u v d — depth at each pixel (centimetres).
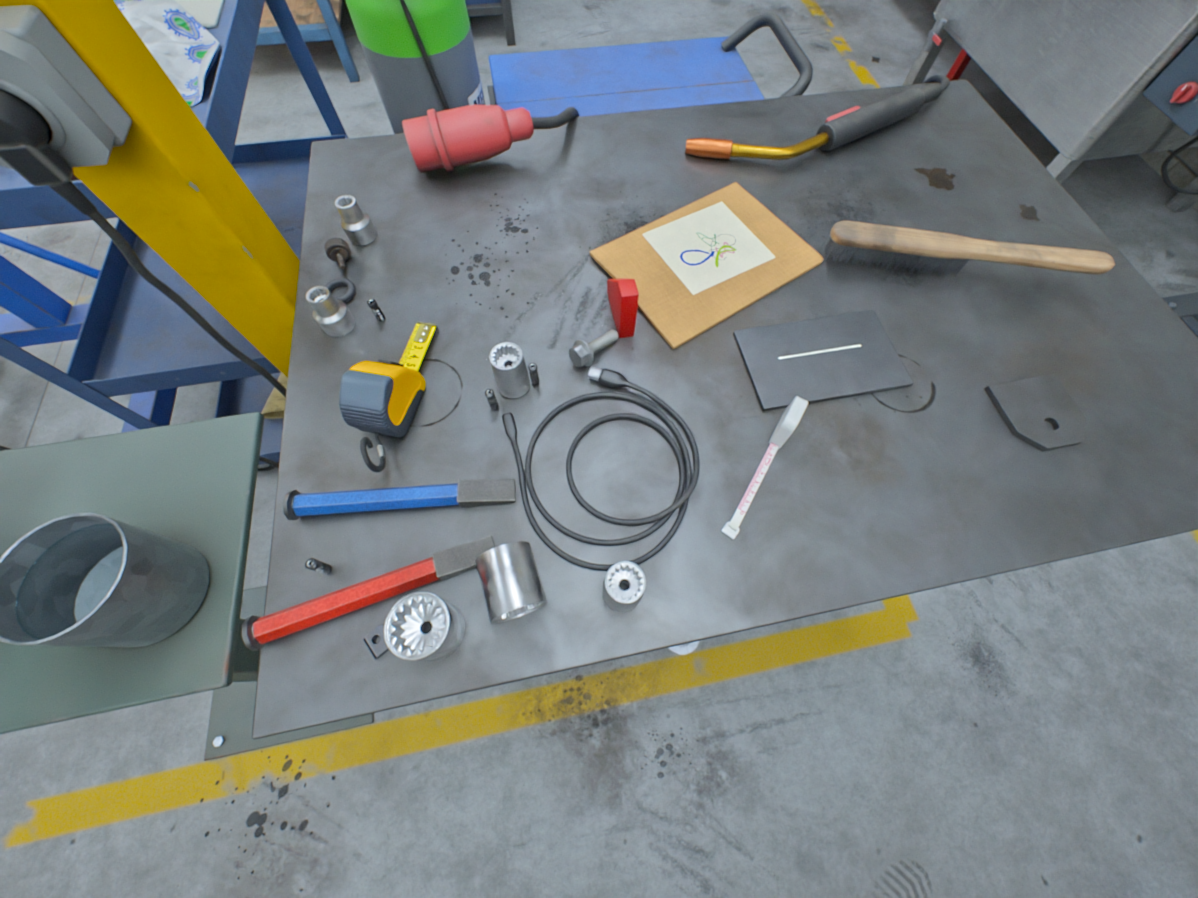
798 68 90.3
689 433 43.1
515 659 35.3
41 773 100.2
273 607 36.4
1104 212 184.8
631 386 44.6
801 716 108.3
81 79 33.3
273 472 130.2
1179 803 103.1
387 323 48.2
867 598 37.8
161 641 37.9
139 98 38.1
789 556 39.1
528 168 59.0
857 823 100.1
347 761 102.5
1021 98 159.9
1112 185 191.9
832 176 59.9
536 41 226.6
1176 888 96.9
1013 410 45.0
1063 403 45.5
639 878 95.4
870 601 37.8
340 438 42.6
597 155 60.4
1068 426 44.4
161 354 89.9
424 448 42.4
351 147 59.9
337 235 53.3
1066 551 39.9
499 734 105.3
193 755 102.2
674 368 46.8
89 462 44.2
